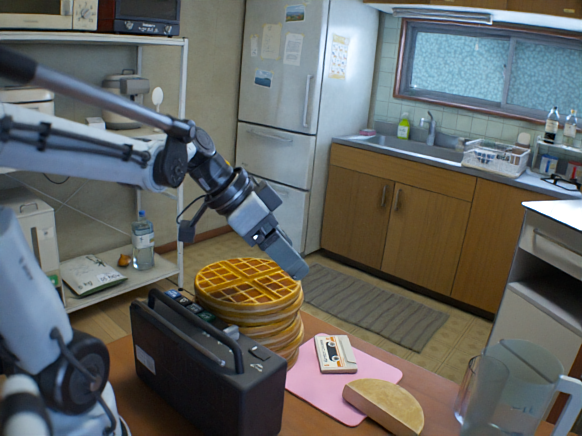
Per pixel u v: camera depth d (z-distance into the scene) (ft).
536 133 7.528
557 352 3.668
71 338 1.119
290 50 8.018
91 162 1.127
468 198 6.924
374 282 8.406
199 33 7.950
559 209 3.974
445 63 8.725
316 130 8.277
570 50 6.974
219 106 8.904
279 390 1.744
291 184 8.659
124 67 6.922
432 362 6.056
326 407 2.056
